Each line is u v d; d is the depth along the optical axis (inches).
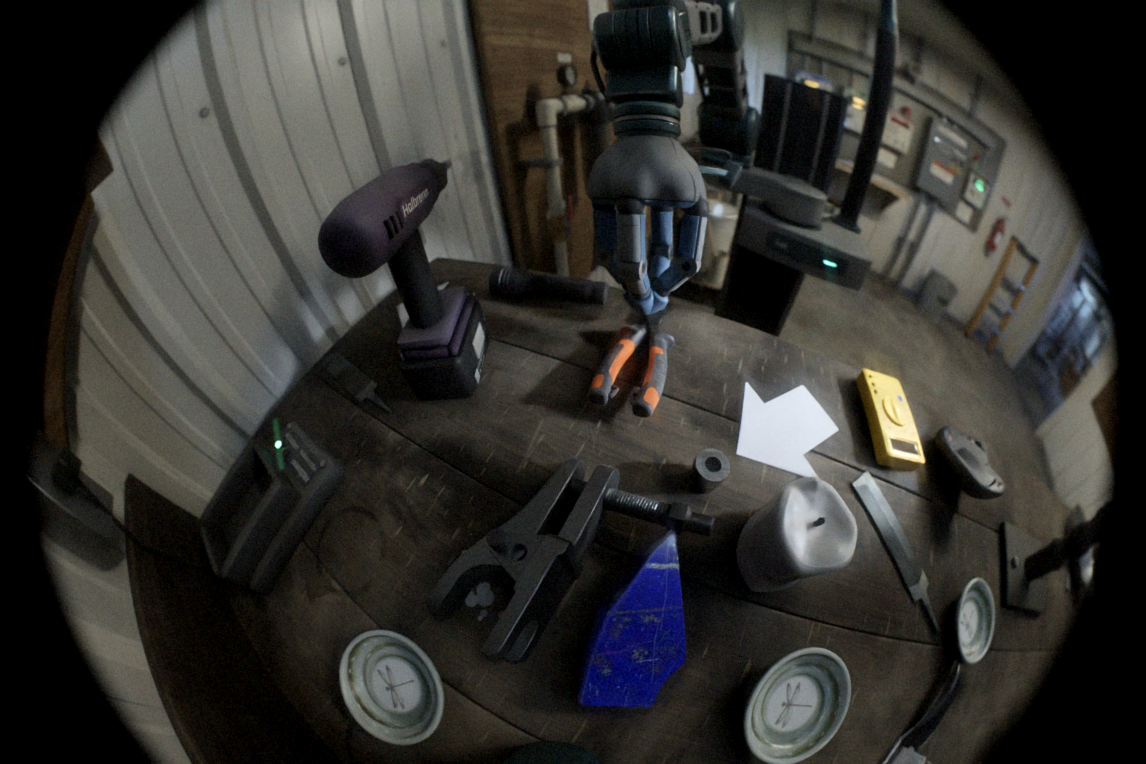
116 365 4.75
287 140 9.36
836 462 10.26
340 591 8.63
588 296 16.14
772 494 9.92
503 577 9.08
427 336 11.23
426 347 11.50
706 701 6.25
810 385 12.59
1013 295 38.79
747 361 13.68
